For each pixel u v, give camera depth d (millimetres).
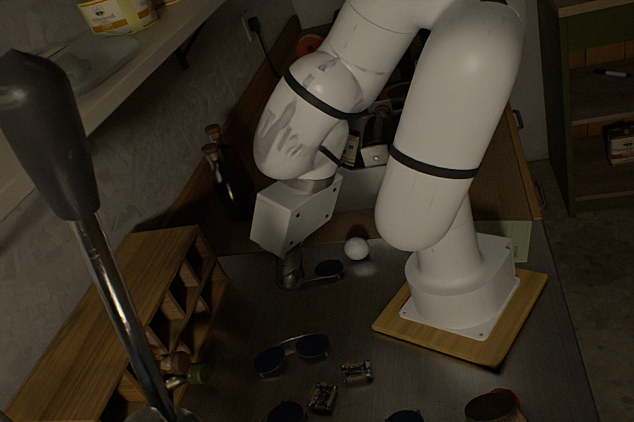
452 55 435
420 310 780
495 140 1161
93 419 640
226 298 976
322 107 561
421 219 546
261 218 726
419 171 504
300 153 605
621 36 1723
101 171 981
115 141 1032
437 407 688
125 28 843
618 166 2213
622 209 2153
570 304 1848
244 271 1027
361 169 1015
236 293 980
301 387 771
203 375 798
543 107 2409
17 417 676
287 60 1988
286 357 824
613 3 1645
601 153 2315
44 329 806
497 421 580
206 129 1170
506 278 762
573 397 650
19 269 781
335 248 1008
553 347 713
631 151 2168
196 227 930
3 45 816
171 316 854
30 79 192
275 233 725
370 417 702
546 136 2496
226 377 824
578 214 2198
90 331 776
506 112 1246
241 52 1680
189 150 1288
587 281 1909
